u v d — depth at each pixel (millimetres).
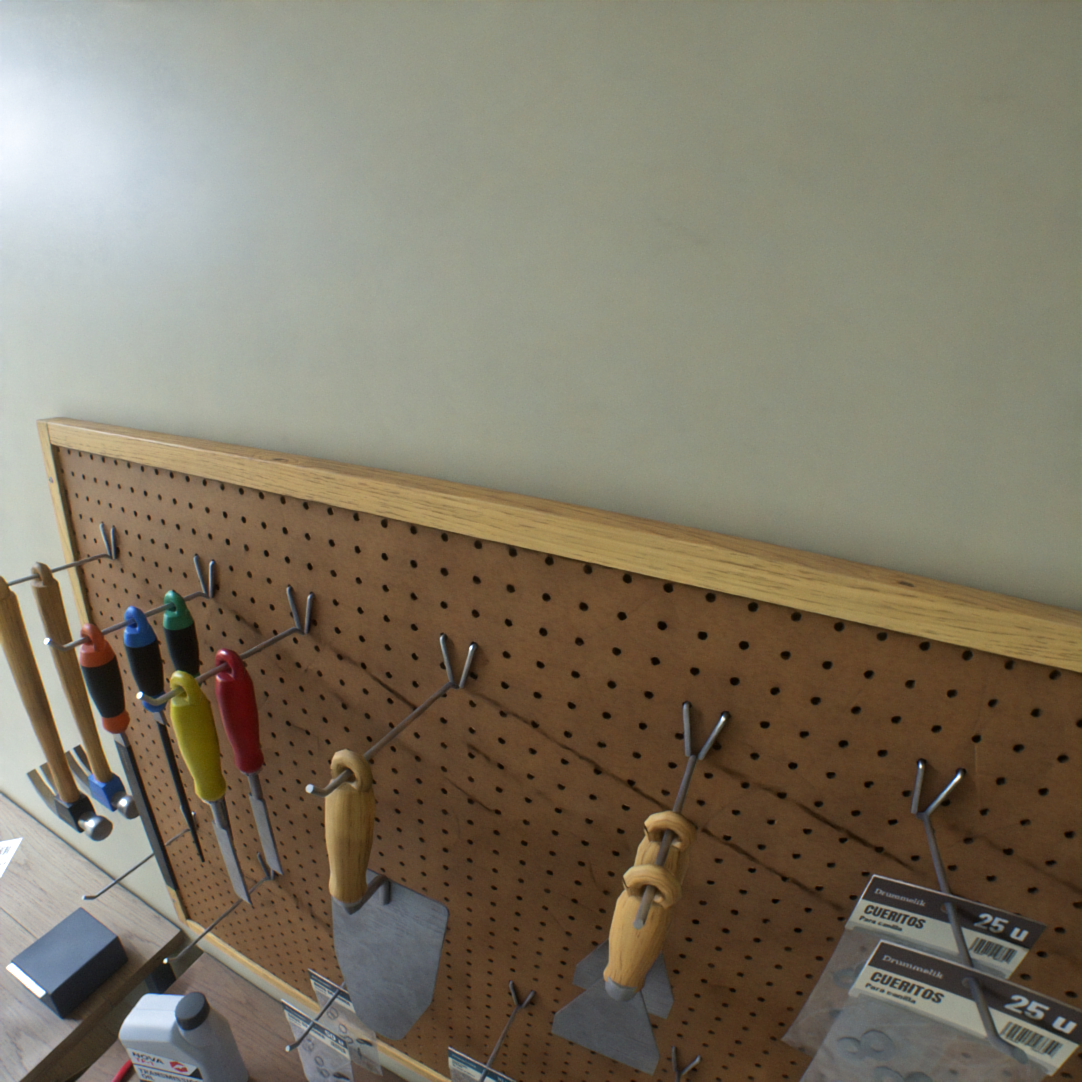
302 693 519
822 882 373
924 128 244
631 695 384
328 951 696
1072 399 255
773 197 281
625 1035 319
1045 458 268
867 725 328
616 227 318
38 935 928
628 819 419
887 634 308
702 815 393
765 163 277
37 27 433
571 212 325
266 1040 847
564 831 448
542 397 370
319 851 606
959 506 294
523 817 460
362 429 430
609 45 284
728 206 292
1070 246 237
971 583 303
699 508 354
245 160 396
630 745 397
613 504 374
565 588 378
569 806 437
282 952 762
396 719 479
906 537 311
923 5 230
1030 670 280
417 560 417
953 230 253
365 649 466
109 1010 857
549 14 289
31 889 1005
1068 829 296
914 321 275
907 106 244
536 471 387
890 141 251
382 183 362
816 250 282
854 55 245
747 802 376
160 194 438
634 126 295
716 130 280
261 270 422
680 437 345
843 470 314
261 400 461
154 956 926
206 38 375
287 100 367
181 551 532
